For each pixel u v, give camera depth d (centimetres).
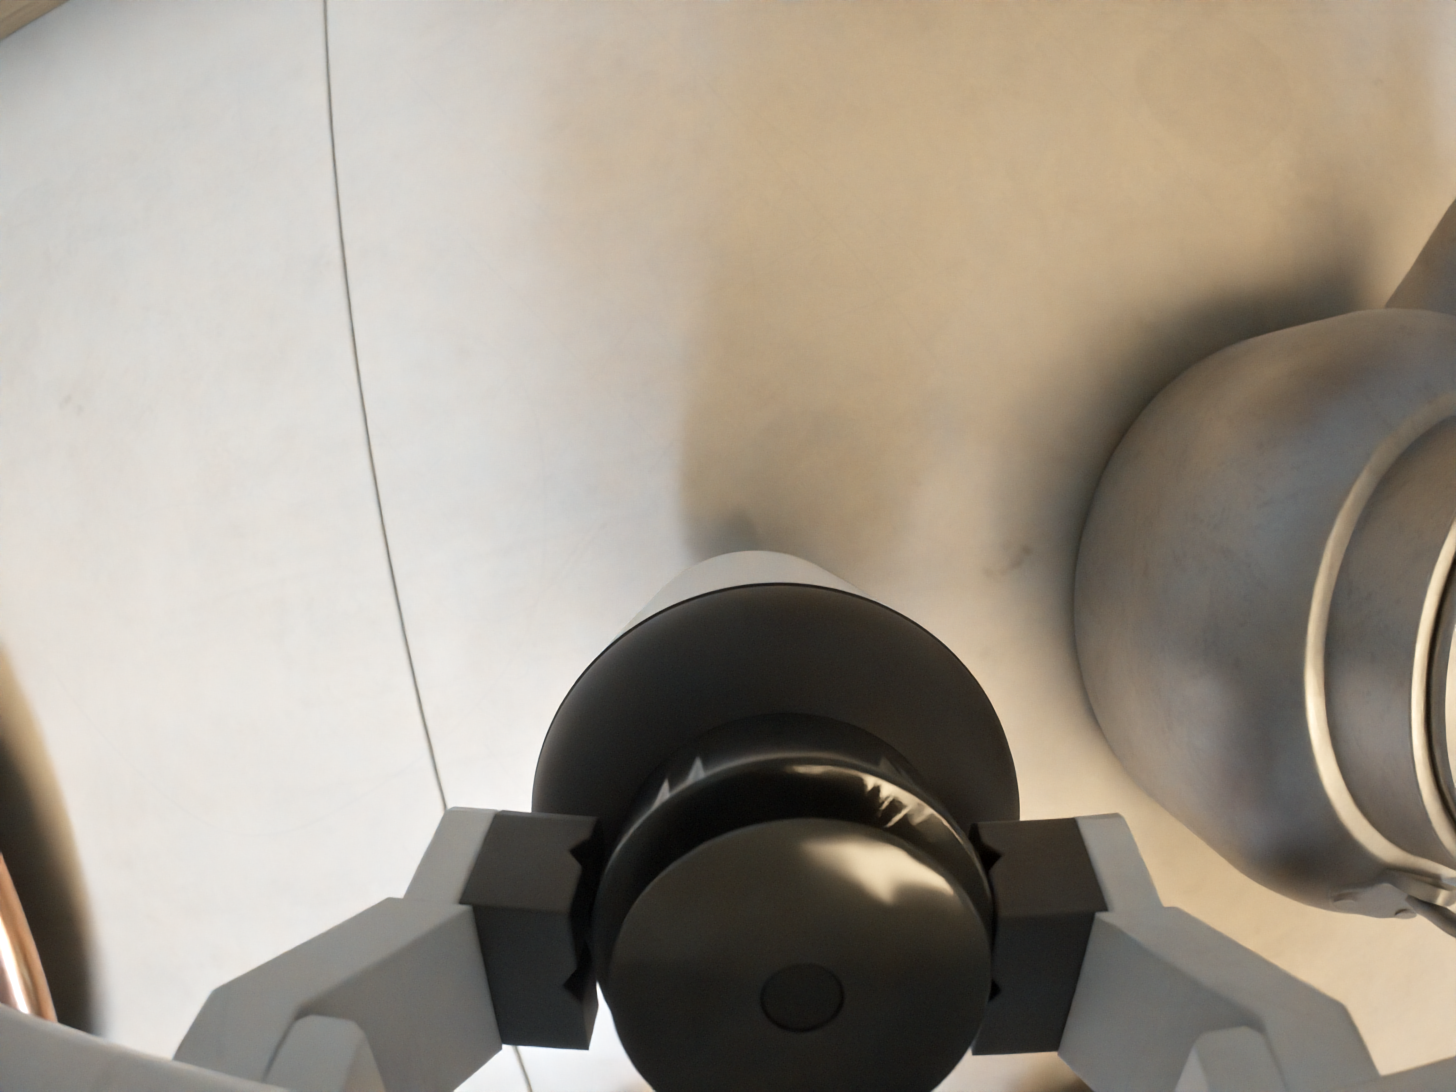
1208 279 26.0
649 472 27.1
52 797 28.9
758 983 7.2
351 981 7.2
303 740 28.1
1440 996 26.5
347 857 28.2
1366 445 16.4
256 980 7.0
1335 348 18.1
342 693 28.0
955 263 26.4
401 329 27.3
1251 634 17.3
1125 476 23.6
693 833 8.2
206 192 27.5
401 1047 7.7
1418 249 25.5
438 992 8.1
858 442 26.8
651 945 7.2
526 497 27.4
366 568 27.7
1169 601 19.3
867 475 26.8
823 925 7.2
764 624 10.9
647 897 7.2
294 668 28.0
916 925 7.2
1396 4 25.0
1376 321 18.3
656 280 26.9
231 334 27.6
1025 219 26.2
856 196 26.4
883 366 26.7
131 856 28.8
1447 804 13.8
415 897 8.3
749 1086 7.2
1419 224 25.4
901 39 26.1
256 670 28.1
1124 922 7.9
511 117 26.8
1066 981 8.4
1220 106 25.7
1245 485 18.0
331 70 27.1
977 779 10.7
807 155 26.5
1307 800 16.9
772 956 7.2
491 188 27.0
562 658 27.5
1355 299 25.7
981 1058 27.5
